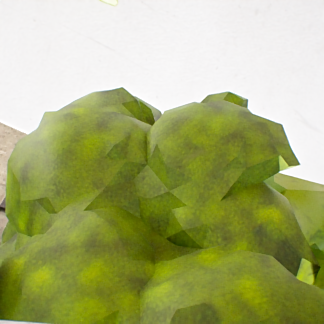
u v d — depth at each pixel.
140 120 0.126
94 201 0.100
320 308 0.076
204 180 0.097
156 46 0.308
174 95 0.328
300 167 0.379
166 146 0.102
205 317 0.073
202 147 0.099
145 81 0.319
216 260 0.085
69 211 0.098
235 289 0.076
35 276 0.089
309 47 0.330
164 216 0.101
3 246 0.120
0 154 1.132
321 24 0.324
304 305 0.076
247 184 0.100
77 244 0.090
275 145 0.102
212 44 0.315
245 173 0.099
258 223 0.092
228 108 0.110
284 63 0.332
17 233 0.122
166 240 0.101
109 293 0.084
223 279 0.078
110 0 0.278
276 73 0.335
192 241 0.096
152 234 0.101
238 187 0.099
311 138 0.367
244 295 0.075
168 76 0.320
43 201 0.104
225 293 0.075
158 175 0.102
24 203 0.109
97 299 0.082
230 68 0.326
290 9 0.314
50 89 0.308
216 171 0.097
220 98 0.121
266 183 0.104
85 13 0.290
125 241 0.091
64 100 0.314
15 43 0.290
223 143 0.099
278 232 0.092
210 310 0.073
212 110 0.108
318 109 0.356
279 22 0.317
